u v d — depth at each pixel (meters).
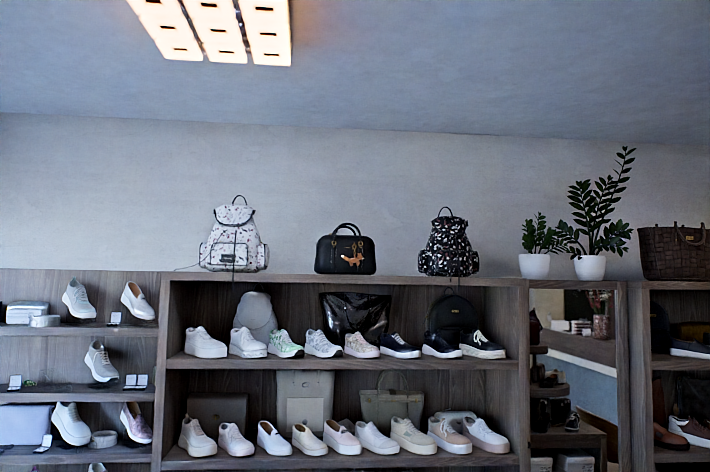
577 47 1.871
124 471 2.659
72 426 2.492
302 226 2.878
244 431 2.560
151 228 2.796
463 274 2.477
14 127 2.770
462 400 2.855
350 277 2.376
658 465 2.935
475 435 2.517
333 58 2.007
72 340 2.686
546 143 3.060
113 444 2.572
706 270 2.590
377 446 2.385
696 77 2.122
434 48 1.902
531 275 2.638
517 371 2.435
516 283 2.451
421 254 2.496
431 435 2.542
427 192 2.964
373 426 2.485
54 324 2.513
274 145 2.899
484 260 2.964
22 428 2.548
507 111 2.597
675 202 3.110
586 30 1.743
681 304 3.028
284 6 1.472
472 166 3.003
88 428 2.523
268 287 2.802
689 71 2.063
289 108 2.617
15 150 2.760
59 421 2.535
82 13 1.695
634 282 2.568
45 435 2.511
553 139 3.066
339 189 2.915
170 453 2.332
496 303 2.729
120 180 2.801
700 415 2.828
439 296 2.891
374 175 2.942
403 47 1.899
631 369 2.573
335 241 2.415
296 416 2.591
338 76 2.186
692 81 2.165
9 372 2.644
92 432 2.659
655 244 2.580
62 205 2.761
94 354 2.578
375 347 2.406
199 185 2.840
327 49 1.928
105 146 2.808
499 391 2.653
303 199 2.890
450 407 2.846
